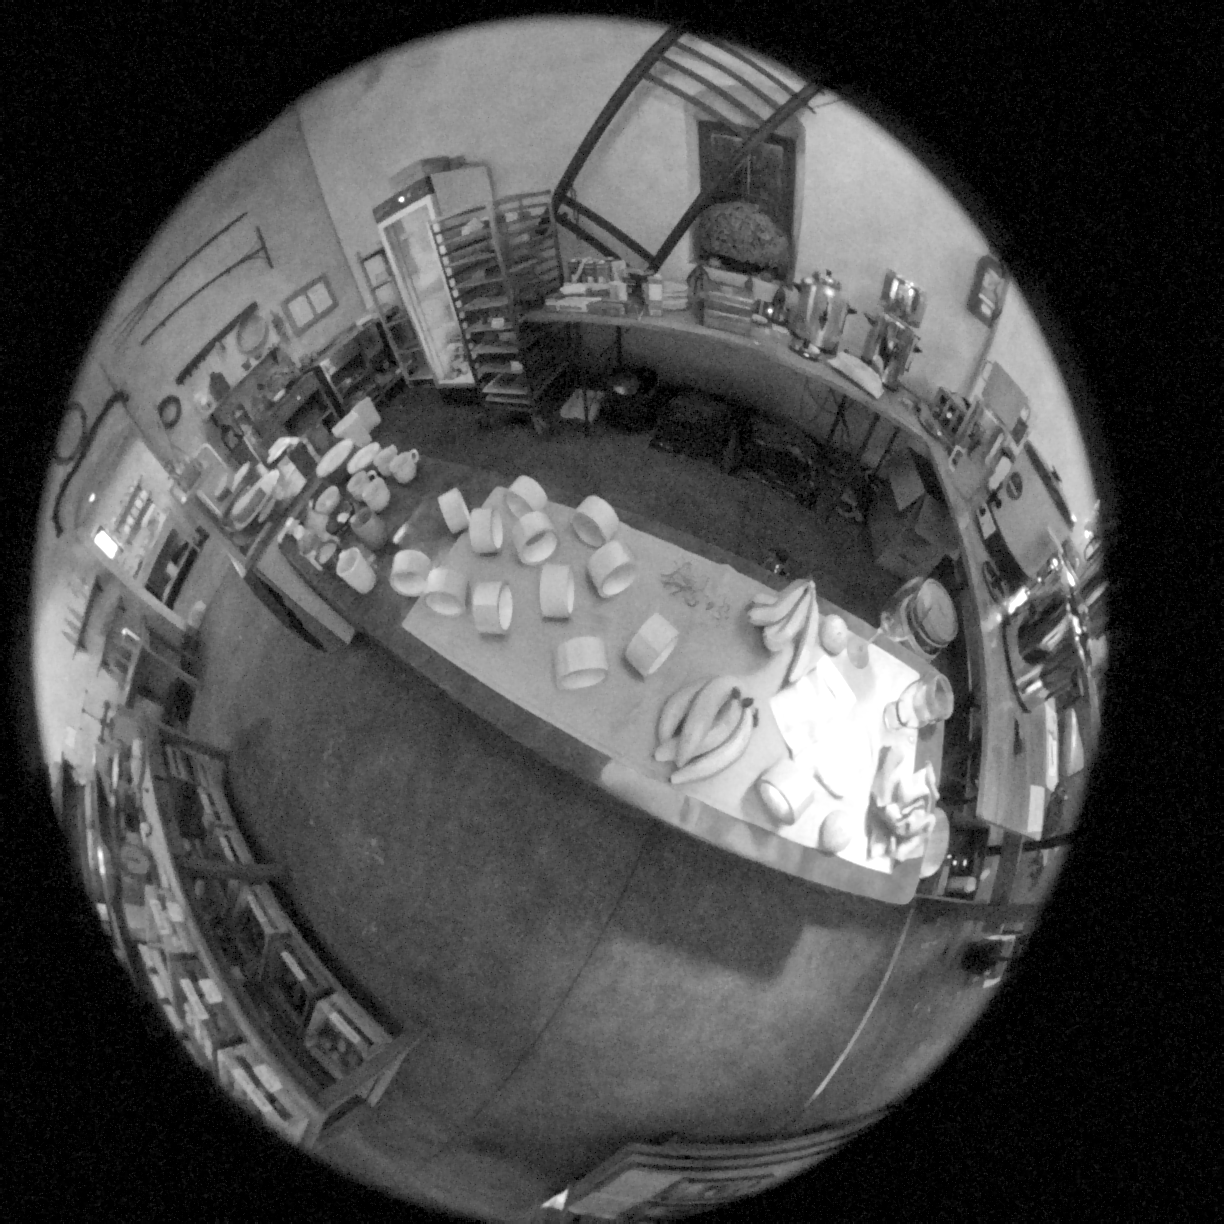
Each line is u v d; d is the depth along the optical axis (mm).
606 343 2119
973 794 709
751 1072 503
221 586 2255
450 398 2458
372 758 1350
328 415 2464
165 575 2503
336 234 1510
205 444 1394
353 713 1458
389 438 2507
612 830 1128
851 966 629
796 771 399
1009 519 388
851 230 565
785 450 1493
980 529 584
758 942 828
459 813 1216
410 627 700
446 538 795
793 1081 386
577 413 2063
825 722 482
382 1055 484
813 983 659
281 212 809
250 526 1027
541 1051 725
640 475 1833
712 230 1059
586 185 1077
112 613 840
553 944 958
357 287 2159
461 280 1508
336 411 2553
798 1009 616
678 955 874
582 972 894
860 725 471
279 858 1137
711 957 844
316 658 1634
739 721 503
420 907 1049
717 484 1743
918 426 807
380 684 1505
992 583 477
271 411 1808
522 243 1162
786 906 866
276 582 1046
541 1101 574
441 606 688
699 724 456
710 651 589
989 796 282
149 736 716
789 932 811
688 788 499
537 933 983
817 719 481
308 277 1595
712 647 592
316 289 1754
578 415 2073
